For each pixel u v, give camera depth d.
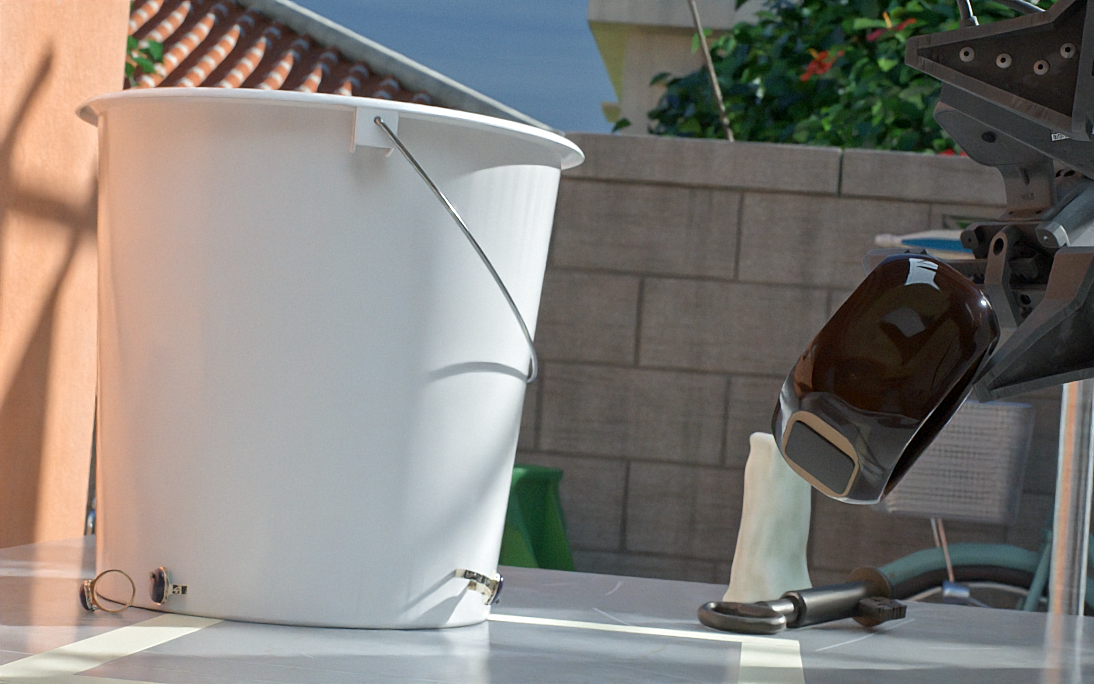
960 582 4.013
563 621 1.152
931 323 0.864
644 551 4.389
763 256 4.392
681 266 4.407
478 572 1.090
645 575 4.386
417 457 1.042
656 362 4.403
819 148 4.376
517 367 1.101
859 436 0.856
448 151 1.036
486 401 1.073
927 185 4.349
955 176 4.344
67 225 1.761
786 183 4.378
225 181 1.022
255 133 1.017
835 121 5.341
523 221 1.082
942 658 1.116
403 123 1.023
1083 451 2.138
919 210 4.364
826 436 0.871
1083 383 2.140
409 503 1.042
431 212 1.034
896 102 4.970
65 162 1.744
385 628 1.043
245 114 1.018
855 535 4.346
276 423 1.021
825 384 0.858
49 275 1.726
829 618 1.229
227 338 1.023
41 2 1.659
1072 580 2.133
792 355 4.376
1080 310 0.930
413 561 1.047
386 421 1.032
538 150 1.086
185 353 1.032
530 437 4.423
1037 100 0.786
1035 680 1.044
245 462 1.023
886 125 5.012
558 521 3.770
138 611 1.038
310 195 1.016
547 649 1.012
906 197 4.354
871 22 5.262
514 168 1.068
